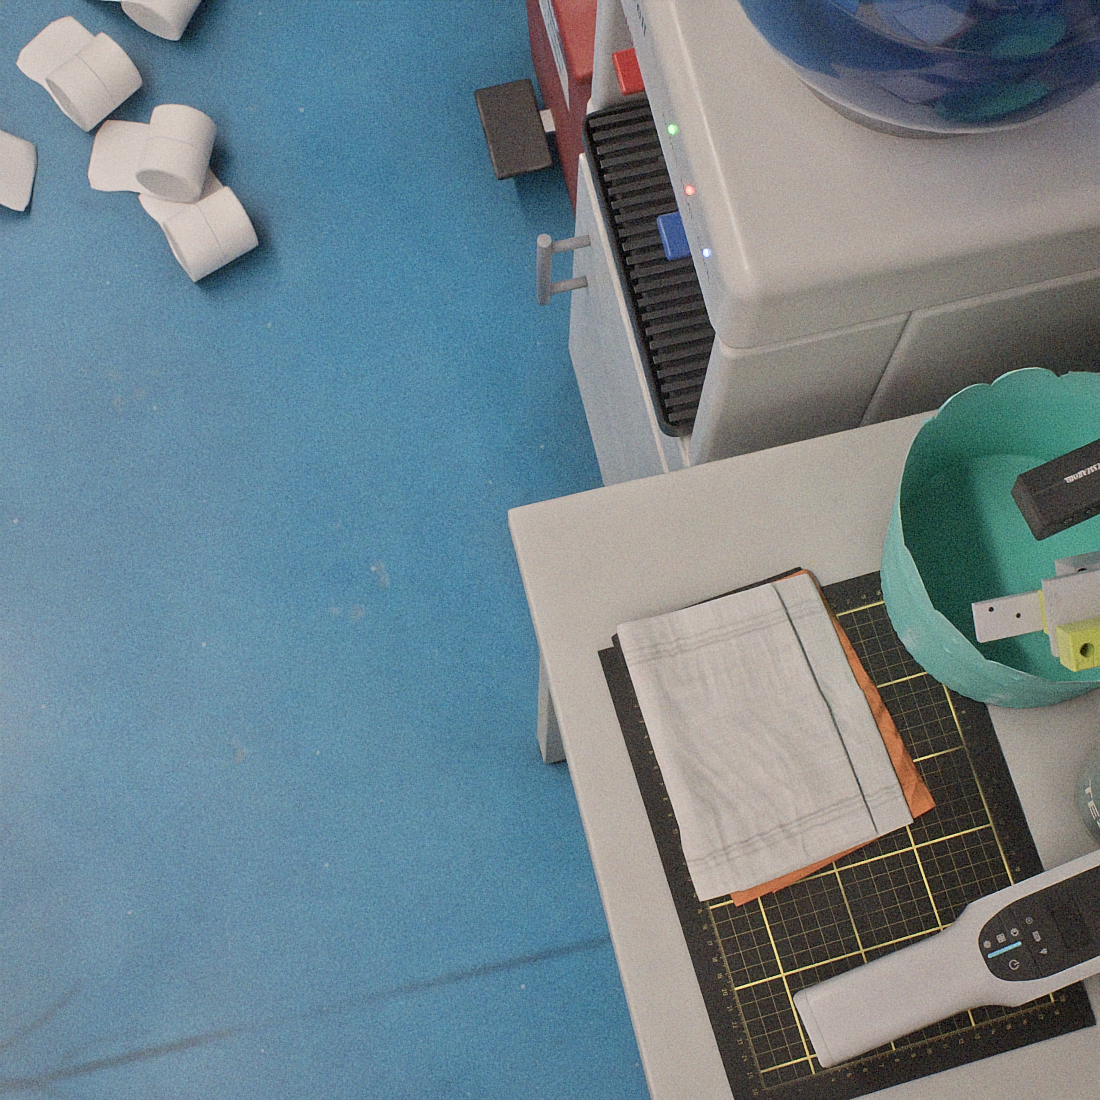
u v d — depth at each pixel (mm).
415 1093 2062
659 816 1365
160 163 2224
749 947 1345
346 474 2217
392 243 2281
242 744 2146
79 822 2126
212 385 2241
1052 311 1419
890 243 1265
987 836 1363
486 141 2248
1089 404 1345
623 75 1432
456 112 2319
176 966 2091
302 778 2138
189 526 2202
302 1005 2083
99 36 2280
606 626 1399
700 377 1582
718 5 1301
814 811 1354
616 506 1419
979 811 1367
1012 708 1387
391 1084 2064
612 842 1364
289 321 2259
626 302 1611
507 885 2112
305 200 2293
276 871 2115
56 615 2178
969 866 1358
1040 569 1405
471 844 2122
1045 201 1271
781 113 1283
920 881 1356
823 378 1438
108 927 2100
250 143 2309
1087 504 1107
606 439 2045
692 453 1572
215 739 2147
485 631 2176
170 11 2286
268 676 2164
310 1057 2070
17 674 2163
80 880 2112
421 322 2259
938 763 1375
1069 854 1363
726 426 1489
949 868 1358
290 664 2167
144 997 2084
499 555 2196
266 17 2347
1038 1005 1337
